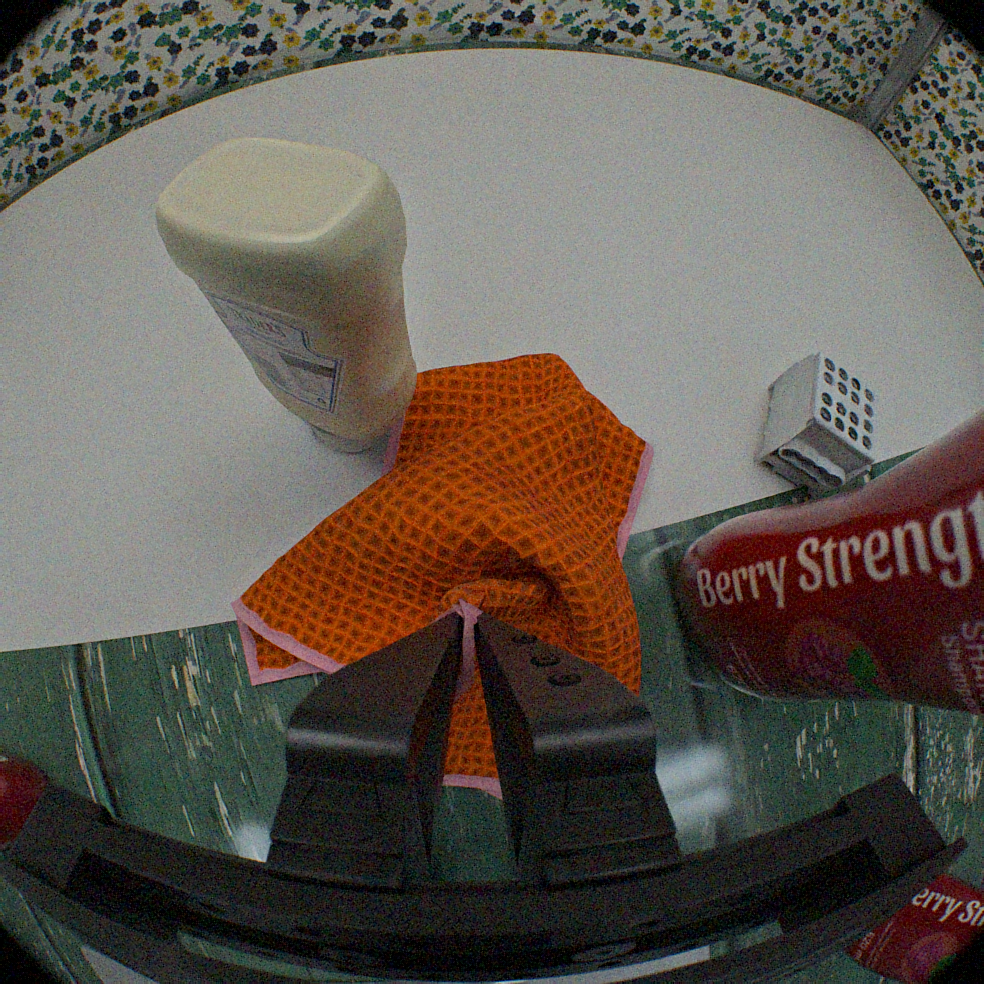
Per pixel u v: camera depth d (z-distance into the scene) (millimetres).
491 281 257
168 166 274
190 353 232
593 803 59
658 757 201
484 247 264
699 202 297
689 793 196
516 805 88
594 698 74
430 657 96
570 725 66
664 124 326
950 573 70
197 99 307
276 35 278
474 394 226
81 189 268
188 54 253
